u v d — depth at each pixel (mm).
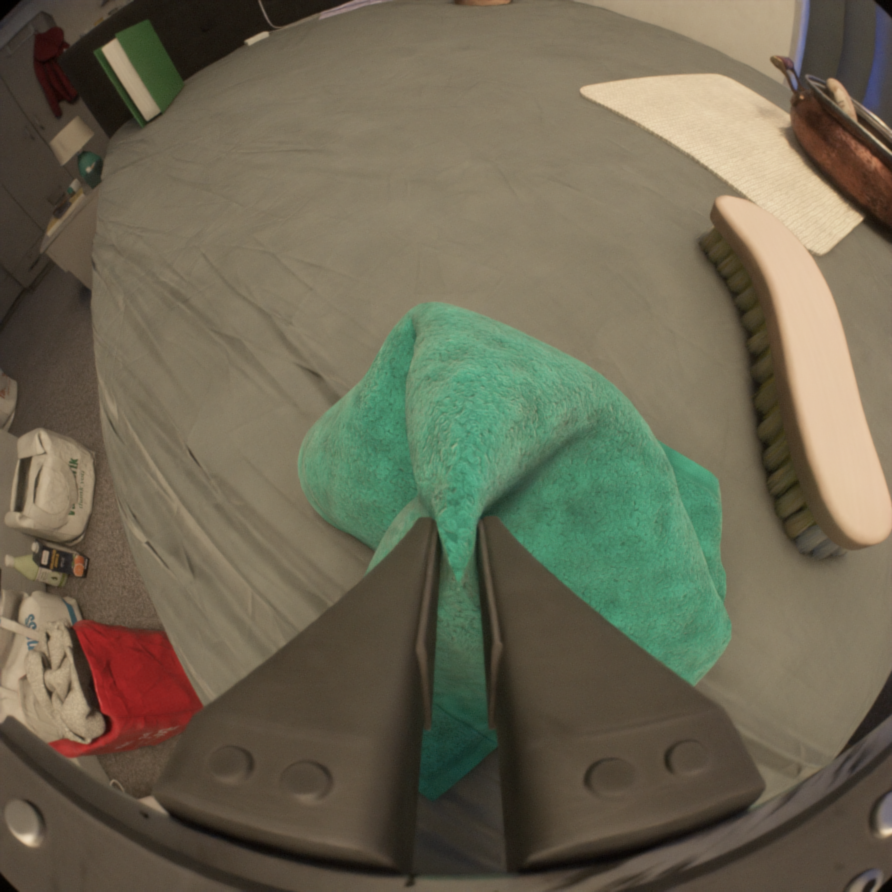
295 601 200
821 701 132
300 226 287
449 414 95
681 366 210
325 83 427
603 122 300
